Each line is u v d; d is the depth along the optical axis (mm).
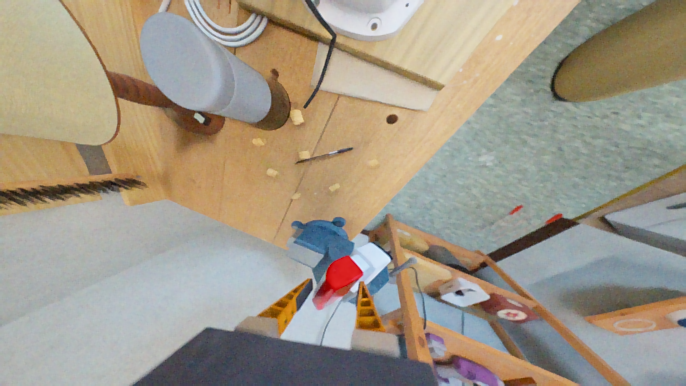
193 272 574
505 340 775
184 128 296
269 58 225
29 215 282
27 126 136
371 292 247
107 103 148
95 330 380
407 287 539
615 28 516
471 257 1122
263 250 779
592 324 658
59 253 348
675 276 575
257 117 216
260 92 190
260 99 194
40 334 348
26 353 323
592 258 766
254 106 194
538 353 730
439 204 1098
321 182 307
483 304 782
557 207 936
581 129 749
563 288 786
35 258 321
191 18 223
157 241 546
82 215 342
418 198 1112
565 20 611
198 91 150
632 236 842
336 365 62
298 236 292
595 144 763
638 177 786
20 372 303
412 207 1157
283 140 282
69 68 124
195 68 140
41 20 110
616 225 859
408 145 239
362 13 164
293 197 324
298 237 289
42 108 128
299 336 513
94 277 441
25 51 109
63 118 140
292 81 233
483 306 777
